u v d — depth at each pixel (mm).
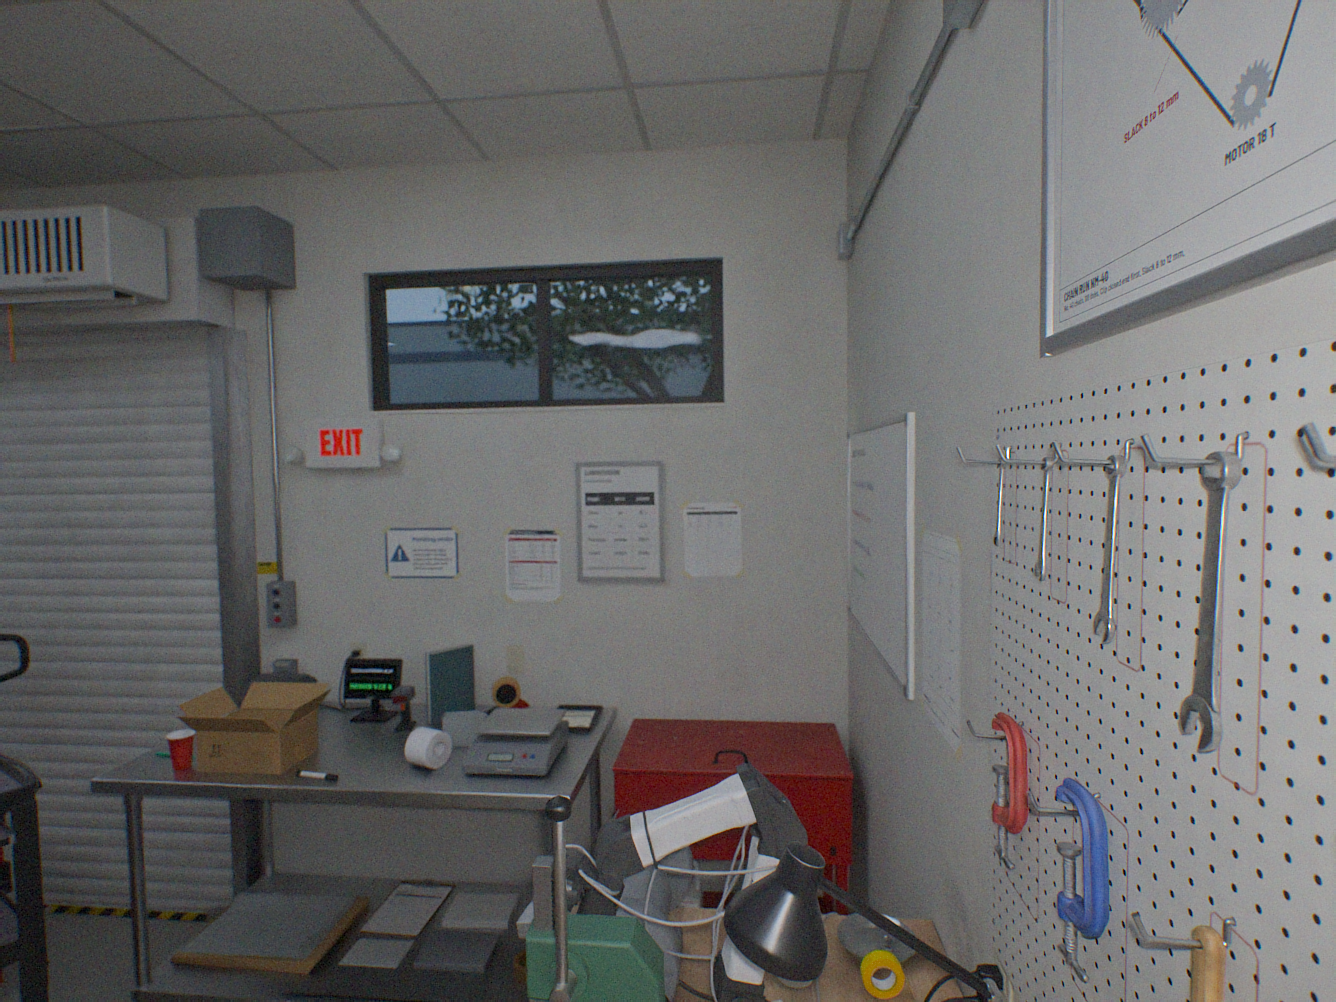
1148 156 672
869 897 2286
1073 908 747
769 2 1839
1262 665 501
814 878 900
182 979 2348
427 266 2812
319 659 2948
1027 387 975
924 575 1543
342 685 2944
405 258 2820
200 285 2722
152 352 2936
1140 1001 661
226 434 2847
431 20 1892
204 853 2973
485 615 2862
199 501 2926
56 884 3050
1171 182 637
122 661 2995
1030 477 904
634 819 1102
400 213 2813
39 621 3023
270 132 2508
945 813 1399
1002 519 1004
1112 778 708
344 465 2840
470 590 2864
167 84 2186
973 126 1192
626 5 1842
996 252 1089
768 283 2677
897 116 1769
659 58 2086
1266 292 529
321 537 2919
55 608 3013
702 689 2784
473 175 2774
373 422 2817
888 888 1975
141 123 2414
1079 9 806
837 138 2621
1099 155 764
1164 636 618
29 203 2979
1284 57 503
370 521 2893
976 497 1194
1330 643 443
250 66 2095
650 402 2782
